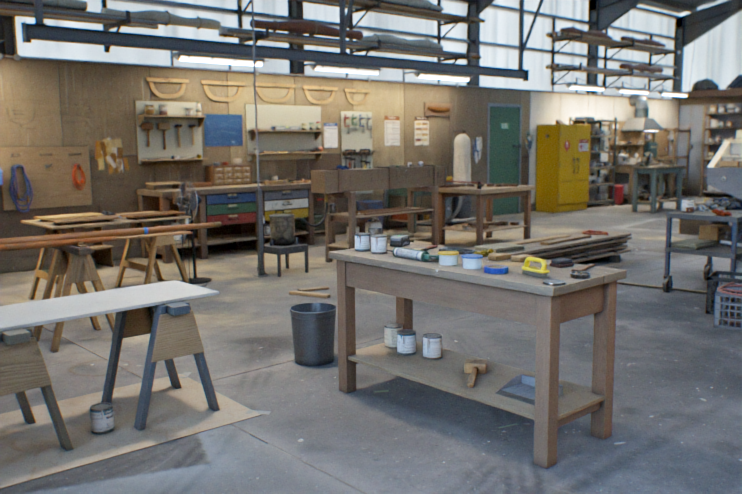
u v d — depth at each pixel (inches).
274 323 233.43
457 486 121.62
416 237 372.67
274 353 200.01
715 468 127.20
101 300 148.97
